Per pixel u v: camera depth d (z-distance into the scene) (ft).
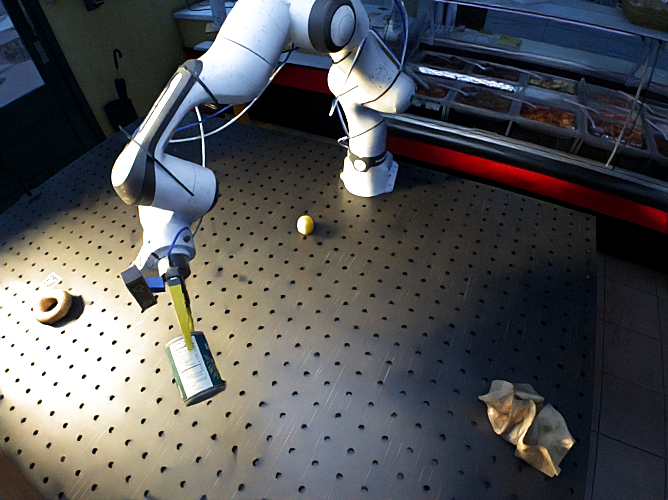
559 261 3.060
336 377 2.448
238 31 1.738
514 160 5.506
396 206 3.595
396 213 3.526
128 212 3.673
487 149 5.625
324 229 3.408
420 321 2.720
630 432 4.516
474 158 5.964
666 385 4.907
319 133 9.786
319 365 2.510
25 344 2.642
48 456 2.086
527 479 1.965
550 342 2.553
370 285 2.960
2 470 1.843
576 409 2.217
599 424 4.634
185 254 2.058
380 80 2.701
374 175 3.561
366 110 3.215
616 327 5.633
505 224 3.385
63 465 2.054
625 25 4.599
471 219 3.442
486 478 1.987
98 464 2.069
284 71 8.794
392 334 2.655
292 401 2.344
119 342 2.656
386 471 2.043
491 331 2.638
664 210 4.842
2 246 3.403
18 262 3.244
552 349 2.515
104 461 2.083
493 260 3.126
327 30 1.880
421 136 6.015
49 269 3.172
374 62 2.590
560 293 2.837
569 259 3.110
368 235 3.339
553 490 1.912
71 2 6.668
